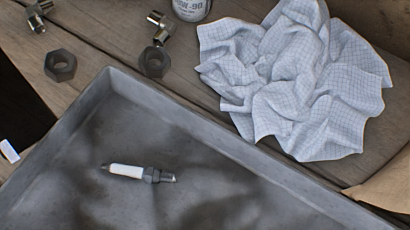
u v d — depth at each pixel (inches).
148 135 24.22
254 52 25.95
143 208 22.75
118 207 22.69
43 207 22.47
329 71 25.14
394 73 26.70
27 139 23.79
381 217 23.39
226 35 25.31
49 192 22.76
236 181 23.56
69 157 23.51
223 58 24.40
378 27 27.13
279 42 24.73
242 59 25.72
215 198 23.16
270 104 23.25
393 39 27.19
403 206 21.54
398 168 22.99
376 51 27.20
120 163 23.55
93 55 25.94
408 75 26.71
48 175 23.08
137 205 22.78
